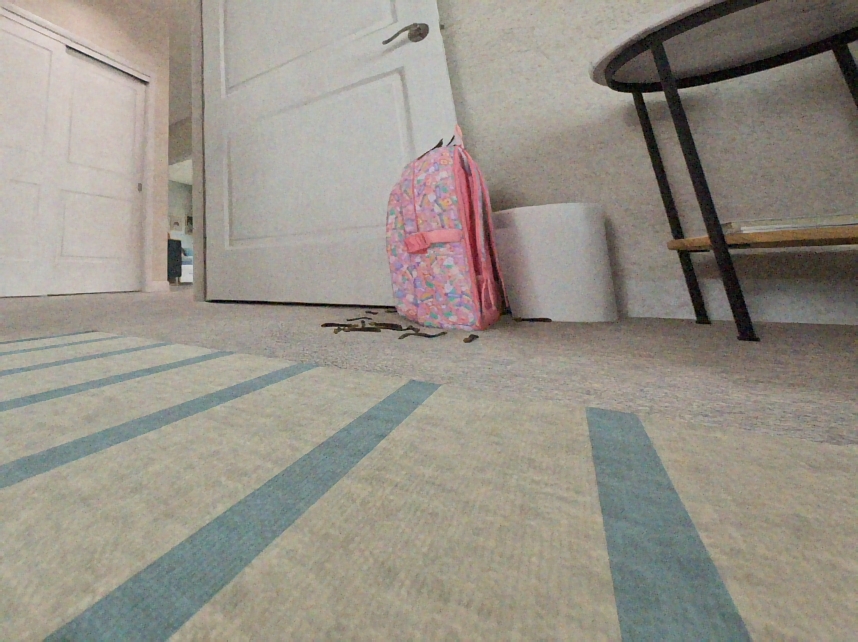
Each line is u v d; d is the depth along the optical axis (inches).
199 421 11.27
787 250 32.05
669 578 5.25
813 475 7.79
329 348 23.29
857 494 7.11
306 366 17.91
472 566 5.52
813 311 30.52
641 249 37.62
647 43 28.68
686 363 18.09
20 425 11.19
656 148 34.23
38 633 4.58
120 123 133.01
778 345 21.95
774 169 33.09
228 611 4.84
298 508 6.97
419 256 32.71
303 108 61.09
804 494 7.14
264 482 7.87
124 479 8.07
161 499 7.32
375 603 4.92
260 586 5.22
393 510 6.86
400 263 33.95
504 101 47.16
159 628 4.62
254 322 37.25
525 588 5.12
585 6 43.30
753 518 6.48
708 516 6.55
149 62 145.34
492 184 46.70
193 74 83.24
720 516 6.54
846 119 31.11
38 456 9.20
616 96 40.47
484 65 49.21
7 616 4.82
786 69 33.45
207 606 4.92
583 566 5.48
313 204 56.90
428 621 4.66
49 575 5.48
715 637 4.39
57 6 119.48
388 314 42.69
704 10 25.82
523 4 47.34
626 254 38.26
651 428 10.24
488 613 4.75
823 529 6.18
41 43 113.89
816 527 6.23
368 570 5.48
